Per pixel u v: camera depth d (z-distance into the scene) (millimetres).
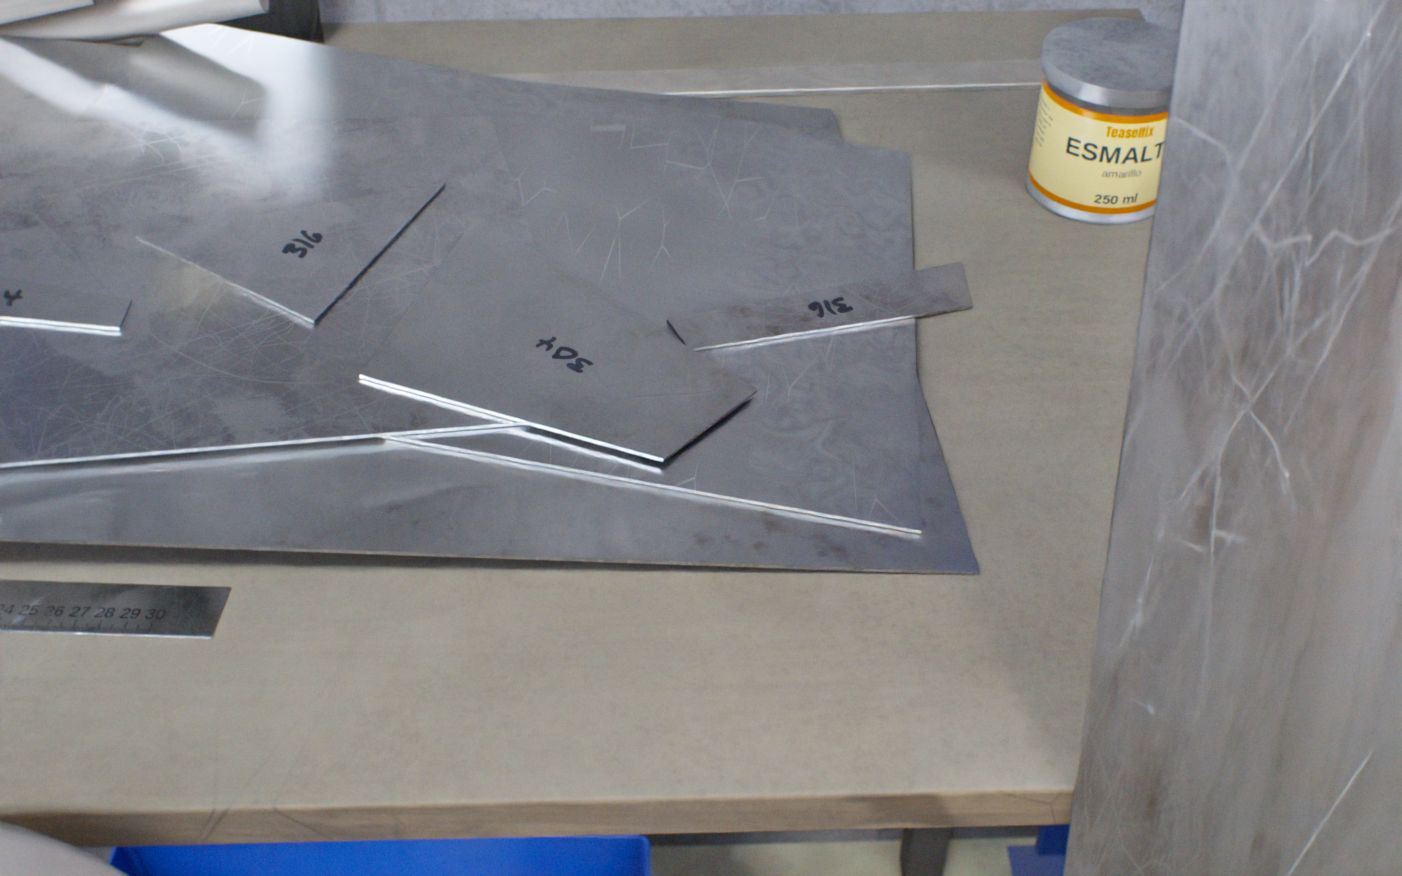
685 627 549
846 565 559
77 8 759
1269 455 433
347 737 513
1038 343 678
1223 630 462
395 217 677
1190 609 458
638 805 494
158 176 676
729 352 644
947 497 597
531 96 788
